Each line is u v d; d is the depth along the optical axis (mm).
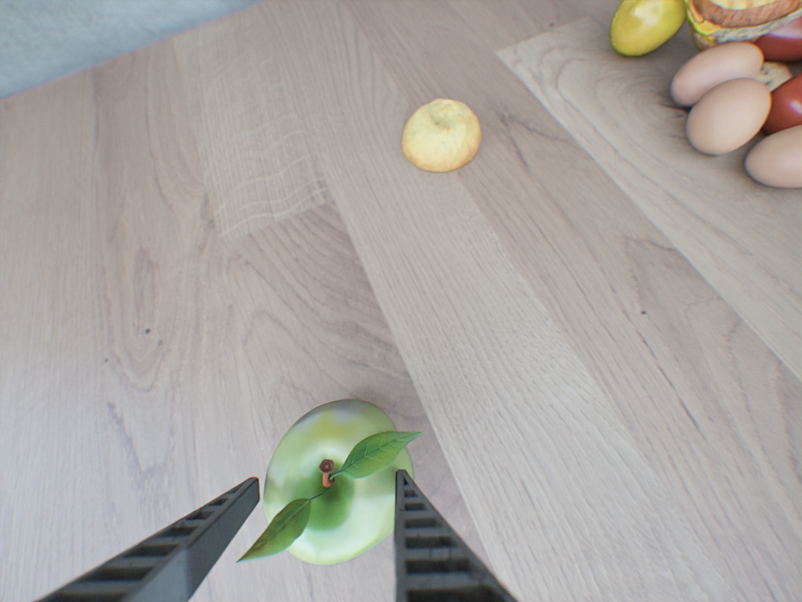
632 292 215
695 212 231
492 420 195
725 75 232
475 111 292
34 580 192
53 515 204
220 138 317
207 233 275
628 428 186
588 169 255
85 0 373
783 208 224
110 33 405
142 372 234
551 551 169
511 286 226
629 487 175
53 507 206
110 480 208
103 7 383
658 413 187
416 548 89
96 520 200
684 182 241
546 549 170
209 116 332
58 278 275
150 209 293
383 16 361
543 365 204
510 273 230
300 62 348
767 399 183
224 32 386
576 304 216
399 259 244
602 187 247
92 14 385
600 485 177
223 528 110
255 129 316
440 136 251
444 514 181
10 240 299
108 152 329
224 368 228
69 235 292
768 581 155
